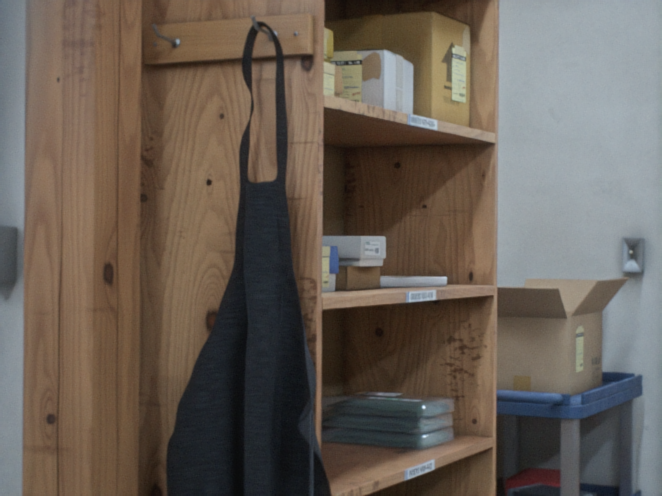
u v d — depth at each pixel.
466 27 3.024
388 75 2.668
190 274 2.383
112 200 2.212
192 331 2.381
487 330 3.059
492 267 3.054
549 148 4.091
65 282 2.186
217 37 2.336
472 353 3.075
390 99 2.683
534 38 4.114
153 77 2.421
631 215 3.975
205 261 2.369
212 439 2.238
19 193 2.319
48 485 2.201
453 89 2.961
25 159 2.224
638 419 3.964
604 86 4.014
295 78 2.287
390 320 3.170
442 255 3.110
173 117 2.401
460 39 2.995
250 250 2.216
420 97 2.877
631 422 3.878
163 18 2.411
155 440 2.417
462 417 3.086
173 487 2.254
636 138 3.969
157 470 2.415
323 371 3.135
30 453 2.218
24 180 2.227
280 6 2.301
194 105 2.380
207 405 2.242
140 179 2.433
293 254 2.288
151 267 2.422
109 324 2.207
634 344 3.970
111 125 2.207
